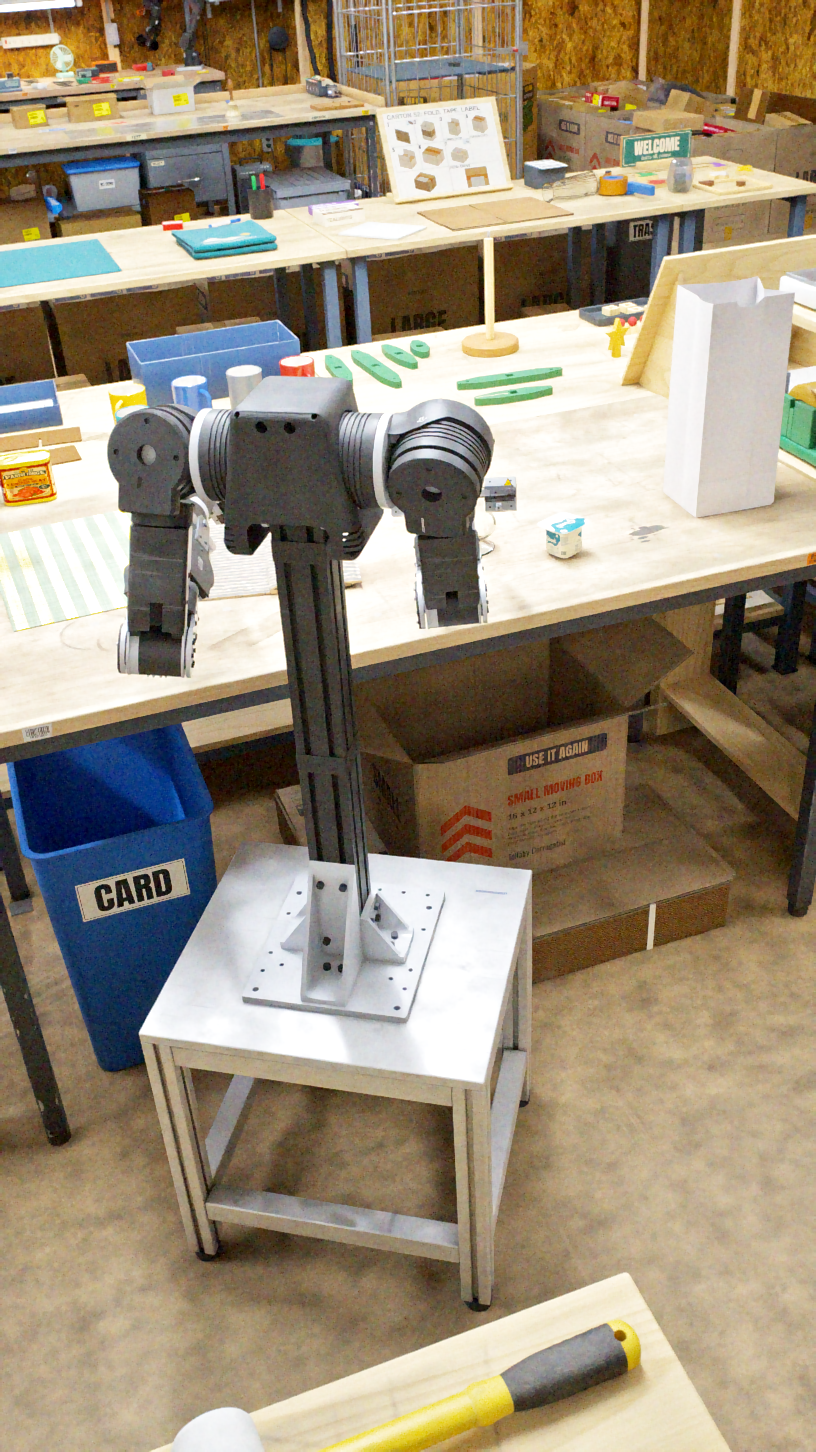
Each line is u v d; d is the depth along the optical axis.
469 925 1.749
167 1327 1.781
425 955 1.692
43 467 2.333
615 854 2.407
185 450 1.328
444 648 1.832
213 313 4.717
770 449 2.027
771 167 6.929
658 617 2.817
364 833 1.640
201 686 1.689
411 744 2.507
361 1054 1.562
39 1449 1.648
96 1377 1.726
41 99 7.207
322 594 1.397
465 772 2.185
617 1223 1.882
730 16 7.876
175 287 4.628
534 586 1.881
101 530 2.139
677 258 2.470
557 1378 0.847
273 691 1.770
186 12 7.812
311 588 1.396
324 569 1.379
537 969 2.287
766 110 7.068
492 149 4.638
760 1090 2.074
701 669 2.904
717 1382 1.673
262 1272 1.846
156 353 2.898
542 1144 2.008
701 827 2.663
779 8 7.430
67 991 2.356
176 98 6.260
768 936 2.377
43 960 2.430
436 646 1.783
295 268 5.346
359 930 1.656
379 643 1.761
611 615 1.905
